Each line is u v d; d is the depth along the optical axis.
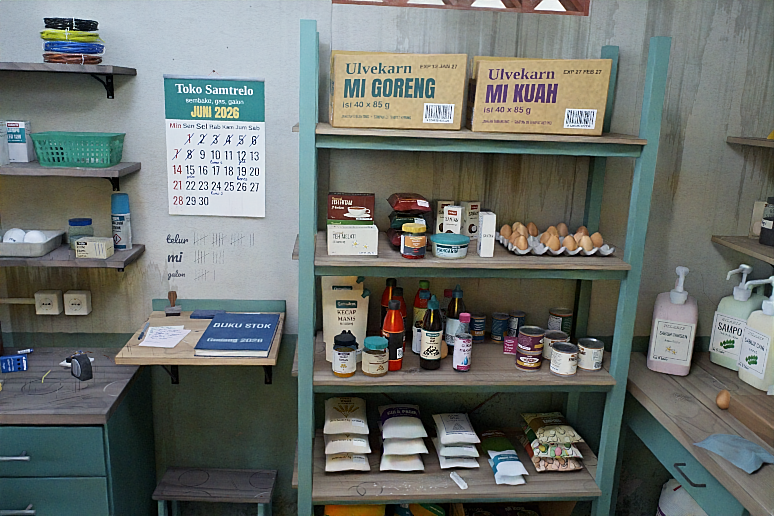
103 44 1.930
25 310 2.102
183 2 1.920
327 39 1.977
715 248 2.236
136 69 1.954
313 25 1.592
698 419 1.799
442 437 2.020
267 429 2.267
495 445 2.136
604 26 2.031
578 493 1.943
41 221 2.039
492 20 2.001
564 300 2.238
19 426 1.712
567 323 2.097
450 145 1.698
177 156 2.021
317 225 2.110
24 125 1.896
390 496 1.896
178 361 1.764
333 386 1.833
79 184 2.021
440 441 2.072
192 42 1.949
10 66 1.721
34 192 2.016
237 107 2.000
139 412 2.044
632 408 2.122
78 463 1.743
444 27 1.995
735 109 2.126
